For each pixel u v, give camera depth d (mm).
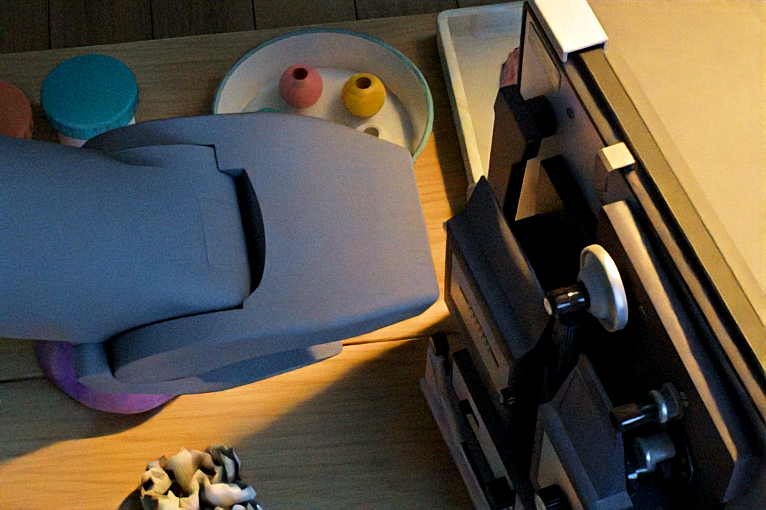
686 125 832
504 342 866
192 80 1155
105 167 608
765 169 819
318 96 1127
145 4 2208
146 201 611
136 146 641
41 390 1030
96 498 992
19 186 572
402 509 987
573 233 869
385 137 1096
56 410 1023
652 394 785
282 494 992
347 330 653
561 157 886
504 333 864
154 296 612
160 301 614
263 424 1017
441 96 1146
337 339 663
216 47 1170
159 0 2211
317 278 641
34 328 595
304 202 648
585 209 868
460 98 1112
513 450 941
